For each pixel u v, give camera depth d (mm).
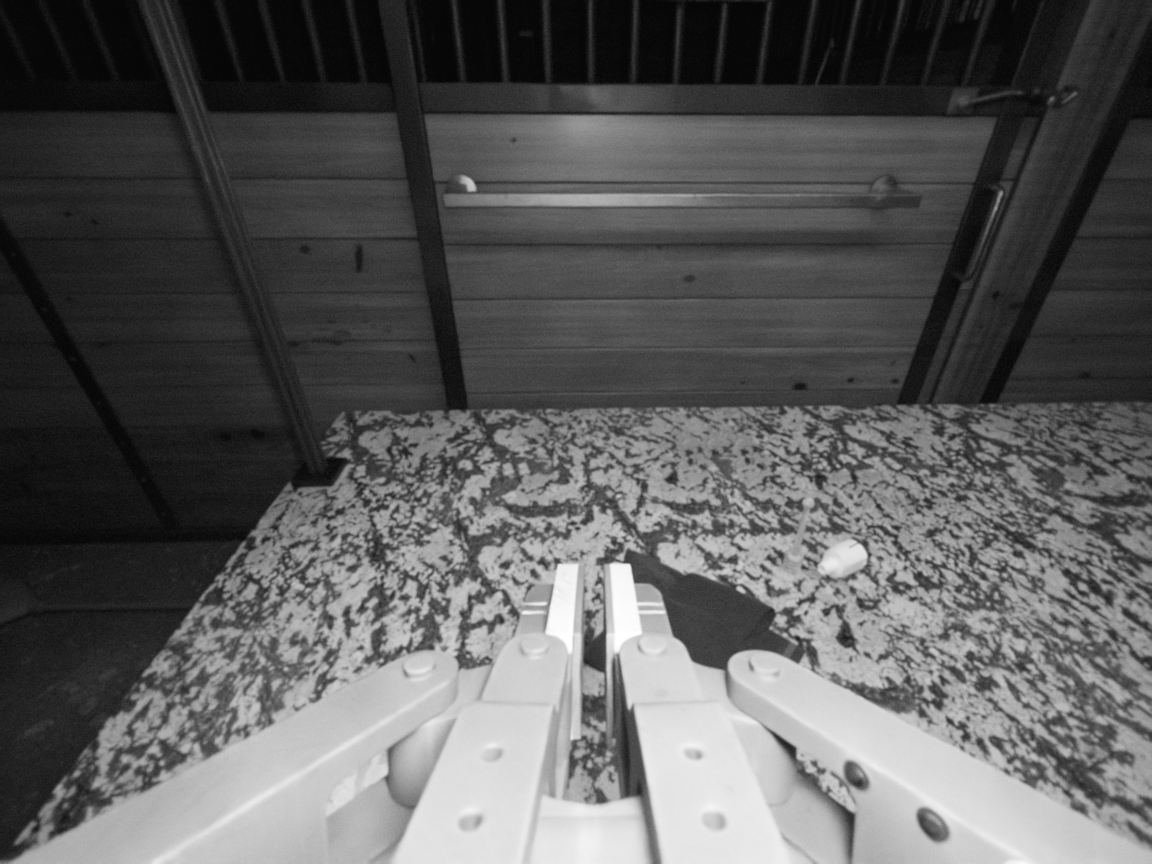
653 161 1083
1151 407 970
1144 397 1525
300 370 1400
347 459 817
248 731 467
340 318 1327
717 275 1213
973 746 460
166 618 1464
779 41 2804
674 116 1041
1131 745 461
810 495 749
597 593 599
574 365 1326
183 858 55
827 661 528
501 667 87
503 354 1304
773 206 1011
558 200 994
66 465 1543
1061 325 1396
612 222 1144
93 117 1082
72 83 1039
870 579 619
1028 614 578
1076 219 1236
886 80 1025
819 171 1102
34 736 1194
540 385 1353
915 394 1395
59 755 1160
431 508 721
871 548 662
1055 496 750
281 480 1595
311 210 1189
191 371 1393
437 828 52
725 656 525
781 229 1162
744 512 718
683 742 63
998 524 700
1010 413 948
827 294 1245
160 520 1664
